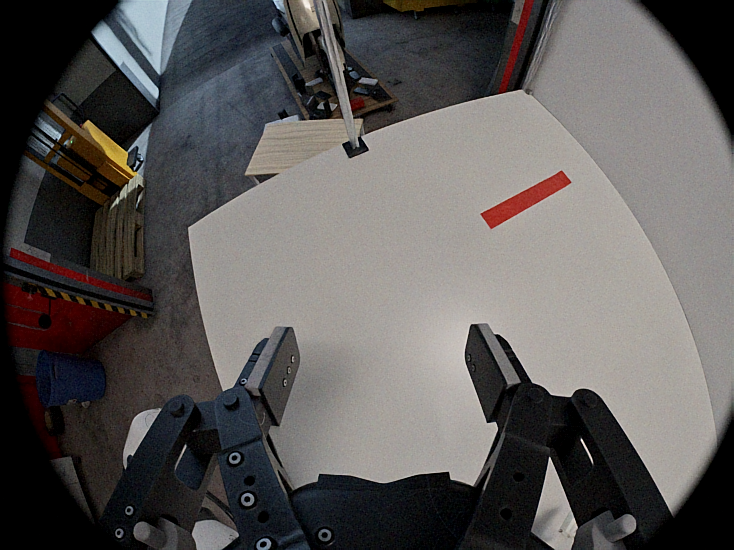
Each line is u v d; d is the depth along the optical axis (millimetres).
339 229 623
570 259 553
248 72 2367
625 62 352
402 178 649
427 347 532
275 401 82
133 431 212
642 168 473
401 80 2022
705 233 349
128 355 1527
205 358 1476
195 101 2345
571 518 362
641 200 521
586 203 590
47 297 857
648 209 508
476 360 98
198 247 653
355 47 2283
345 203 642
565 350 498
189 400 64
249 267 618
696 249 388
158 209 1888
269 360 85
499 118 691
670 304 485
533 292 542
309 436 498
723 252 307
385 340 544
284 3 1127
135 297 1452
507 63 1165
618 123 478
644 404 428
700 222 355
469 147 663
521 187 617
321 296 582
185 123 2225
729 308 311
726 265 305
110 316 1430
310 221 637
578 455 60
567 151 642
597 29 357
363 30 2416
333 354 545
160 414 57
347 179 662
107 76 1547
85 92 1480
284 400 90
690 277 428
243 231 650
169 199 1901
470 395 496
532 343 512
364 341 547
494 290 552
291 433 502
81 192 1584
